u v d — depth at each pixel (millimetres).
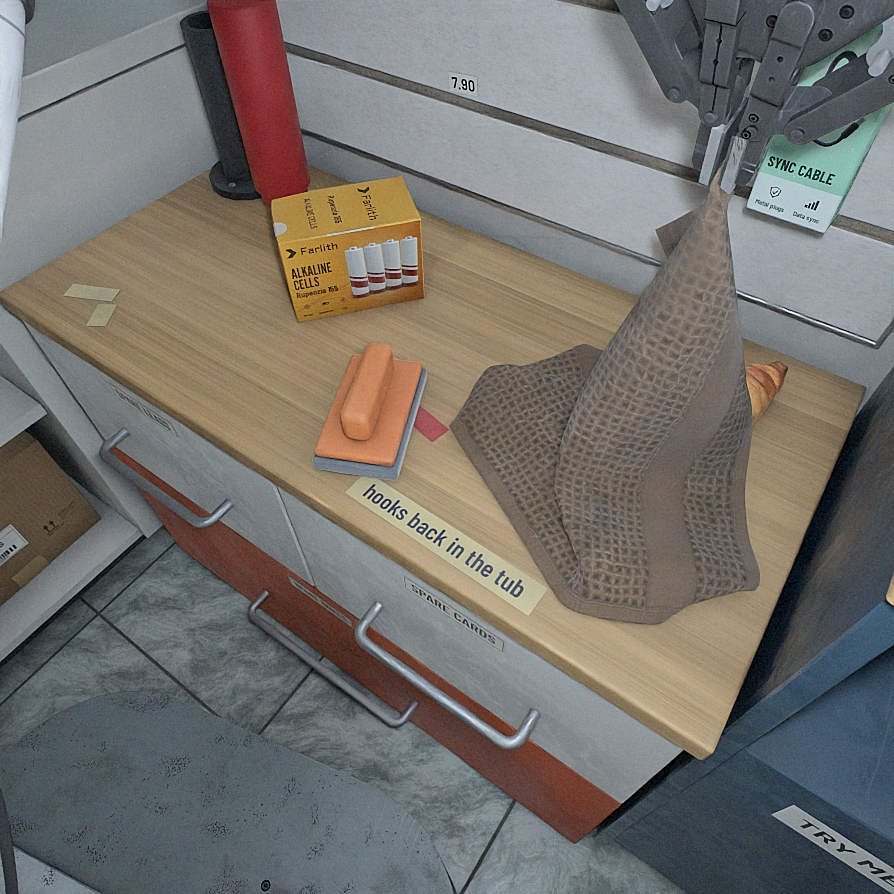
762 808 472
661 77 284
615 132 523
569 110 533
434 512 469
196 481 668
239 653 978
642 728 414
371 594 570
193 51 618
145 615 1016
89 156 671
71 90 628
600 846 821
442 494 478
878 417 476
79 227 696
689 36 282
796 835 468
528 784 701
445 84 585
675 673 397
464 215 700
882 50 231
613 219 576
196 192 728
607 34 477
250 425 520
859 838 415
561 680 441
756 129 277
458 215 705
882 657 461
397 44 586
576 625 416
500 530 459
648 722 392
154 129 716
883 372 544
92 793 596
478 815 844
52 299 618
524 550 449
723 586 413
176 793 595
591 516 437
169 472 712
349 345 575
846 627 290
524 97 549
